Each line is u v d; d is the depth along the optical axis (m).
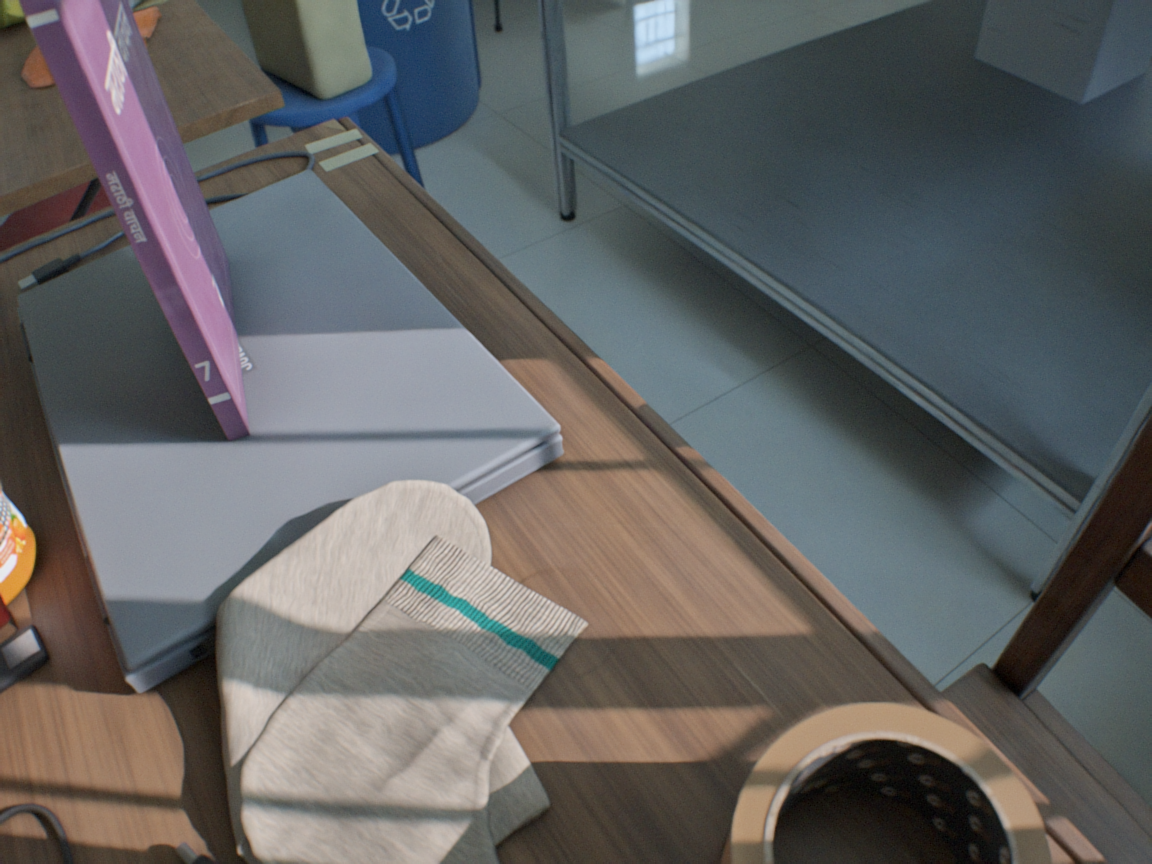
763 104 1.748
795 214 1.457
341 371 0.442
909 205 1.458
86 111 0.284
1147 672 1.062
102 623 0.371
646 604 0.362
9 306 0.553
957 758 0.255
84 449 0.416
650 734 0.322
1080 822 0.546
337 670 0.342
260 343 0.463
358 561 0.368
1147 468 0.442
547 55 1.619
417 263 0.544
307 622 0.357
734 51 2.477
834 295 1.299
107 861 0.296
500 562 0.382
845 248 1.381
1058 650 0.569
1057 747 0.586
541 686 0.339
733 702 0.328
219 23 3.027
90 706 0.342
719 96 1.784
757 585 0.364
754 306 1.646
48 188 0.689
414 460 0.396
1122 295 1.259
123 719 0.338
